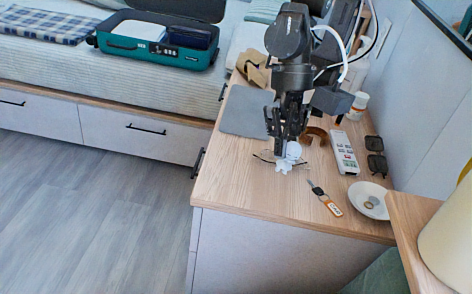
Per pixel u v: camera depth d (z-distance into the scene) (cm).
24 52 151.6
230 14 225.7
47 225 146.2
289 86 56.7
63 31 162.8
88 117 166.7
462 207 35.8
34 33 154.0
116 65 151.1
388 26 102.6
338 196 73.6
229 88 103.6
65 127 172.9
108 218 153.8
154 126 164.6
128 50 150.1
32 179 164.7
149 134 168.2
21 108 169.0
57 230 145.1
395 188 78.1
